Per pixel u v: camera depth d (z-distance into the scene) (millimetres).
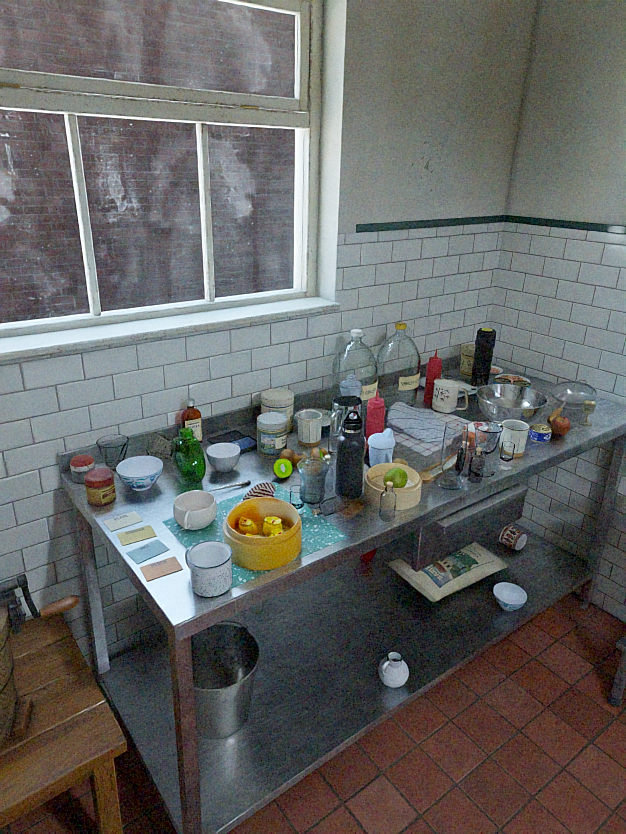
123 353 1702
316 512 1494
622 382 2277
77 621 1898
